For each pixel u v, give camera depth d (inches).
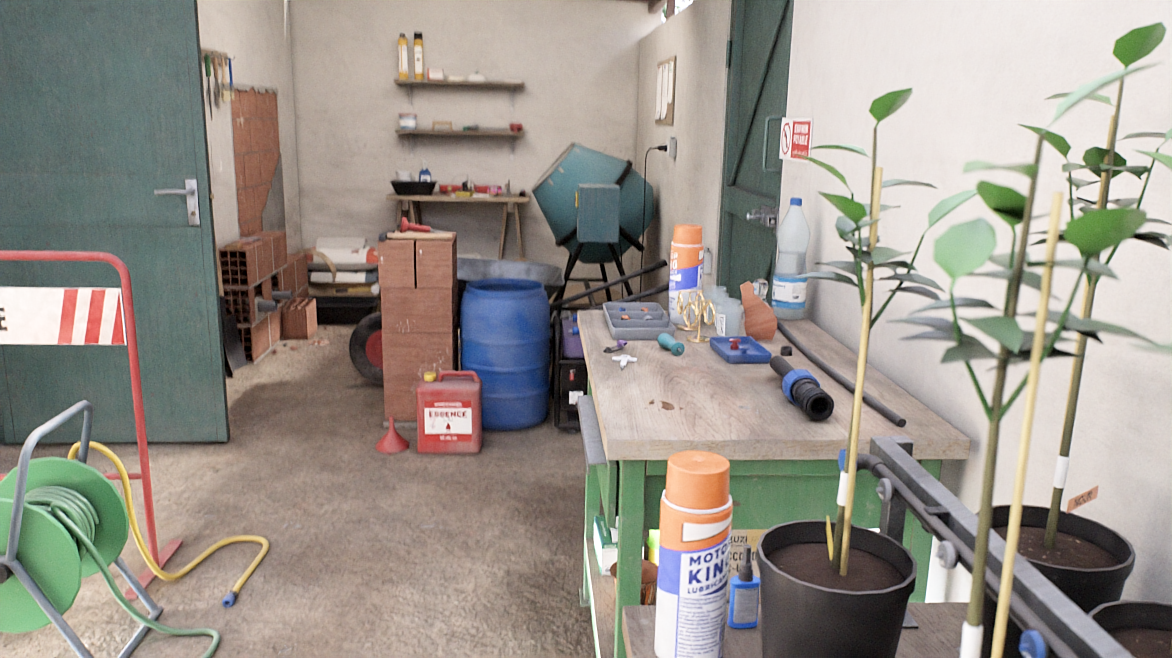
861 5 80.65
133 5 129.12
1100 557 40.44
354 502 124.52
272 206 228.27
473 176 255.83
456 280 159.70
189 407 143.45
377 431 152.49
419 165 254.29
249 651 89.71
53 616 81.82
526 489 130.03
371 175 254.20
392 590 101.74
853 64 82.57
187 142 134.11
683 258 87.76
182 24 130.28
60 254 95.79
